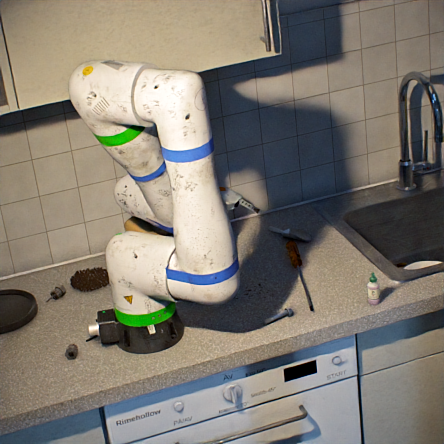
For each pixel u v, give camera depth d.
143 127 2.208
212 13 2.338
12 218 2.719
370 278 2.435
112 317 2.400
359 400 2.574
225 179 2.871
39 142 2.665
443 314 2.542
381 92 2.923
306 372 2.456
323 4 2.778
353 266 2.628
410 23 2.870
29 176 2.691
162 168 2.319
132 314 2.351
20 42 2.228
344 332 2.418
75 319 2.548
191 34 2.341
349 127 2.932
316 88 2.855
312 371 2.461
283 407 2.481
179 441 2.423
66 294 2.663
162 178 2.339
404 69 2.918
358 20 2.818
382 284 2.535
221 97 2.776
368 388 2.555
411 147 3.021
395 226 2.961
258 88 2.800
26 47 2.236
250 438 2.484
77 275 2.707
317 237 2.786
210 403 2.405
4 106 2.269
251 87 2.793
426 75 2.948
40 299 2.655
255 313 2.481
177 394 2.367
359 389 2.555
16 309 2.591
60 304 2.621
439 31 2.908
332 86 2.868
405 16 2.858
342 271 2.612
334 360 2.462
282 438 2.515
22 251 2.762
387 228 2.955
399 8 2.843
